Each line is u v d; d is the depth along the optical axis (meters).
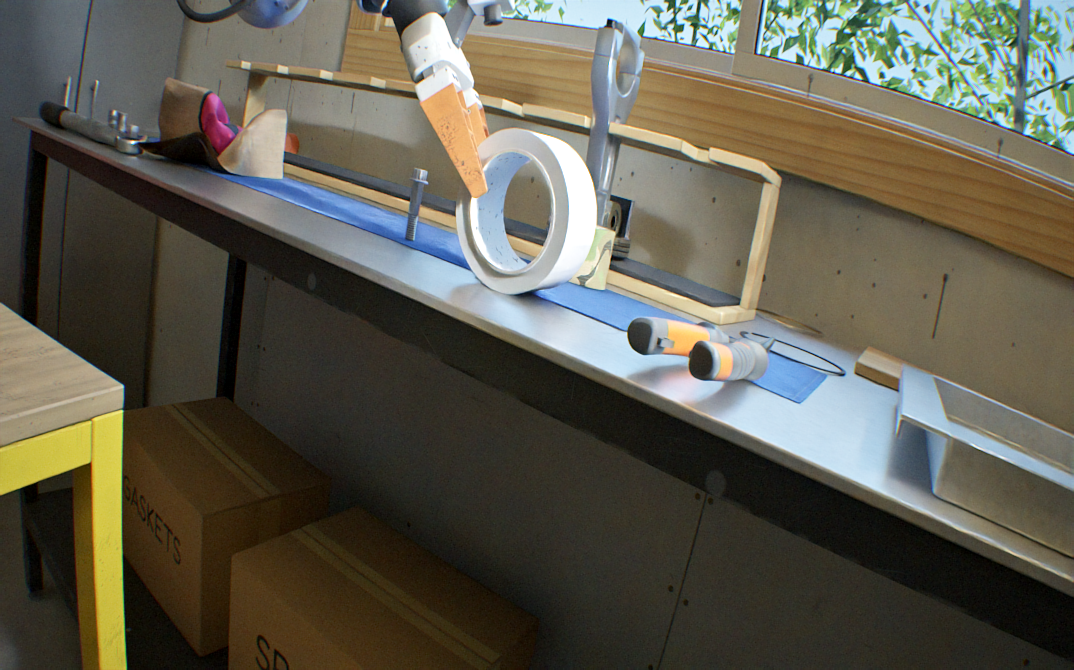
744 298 0.799
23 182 1.601
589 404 0.448
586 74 1.143
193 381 1.964
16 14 1.448
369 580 1.025
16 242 1.623
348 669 0.852
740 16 1.040
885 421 0.472
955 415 0.544
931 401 0.401
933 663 0.852
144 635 1.083
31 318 1.216
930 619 0.858
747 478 0.388
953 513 0.300
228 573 1.113
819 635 0.964
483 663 0.909
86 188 1.783
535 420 1.258
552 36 1.279
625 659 1.167
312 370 1.617
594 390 0.446
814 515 0.364
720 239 1.042
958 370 0.833
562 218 0.510
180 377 2.014
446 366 1.373
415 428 1.429
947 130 0.858
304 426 1.646
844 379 0.604
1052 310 0.742
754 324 0.802
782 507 0.376
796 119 0.941
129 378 2.061
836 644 0.947
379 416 1.490
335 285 0.585
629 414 0.432
